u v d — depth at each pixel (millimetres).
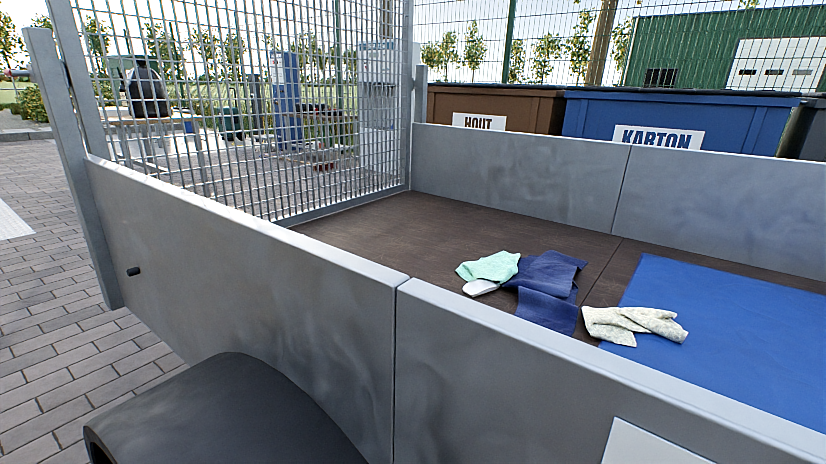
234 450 446
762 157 1177
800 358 817
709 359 806
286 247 462
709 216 1295
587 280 1132
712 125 2298
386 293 374
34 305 1772
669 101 2376
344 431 500
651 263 1242
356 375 446
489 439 344
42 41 796
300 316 487
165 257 734
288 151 5330
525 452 323
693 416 234
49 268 2113
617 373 261
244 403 505
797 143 2230
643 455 258
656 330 869
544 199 1625
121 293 1024
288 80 5542
